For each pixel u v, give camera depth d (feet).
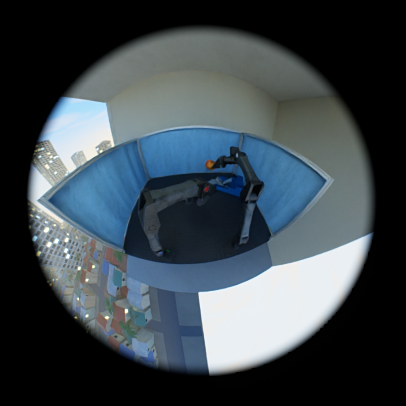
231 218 2.131
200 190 1.073
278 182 1.462
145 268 2.552
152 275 2.374
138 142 1.944
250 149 2.321
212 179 3.243
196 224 2.004
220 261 3.307
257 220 2.051
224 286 2.252
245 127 2.358
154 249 1.002
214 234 1.829
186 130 2.235
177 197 0.837
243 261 3.155
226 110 1.804
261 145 1.684
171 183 3.146
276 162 1.347
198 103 1.562
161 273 2.598
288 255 1.648
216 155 3.184
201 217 2.148
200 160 3.305
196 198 1.280
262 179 2.103
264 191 2.061
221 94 1.142
